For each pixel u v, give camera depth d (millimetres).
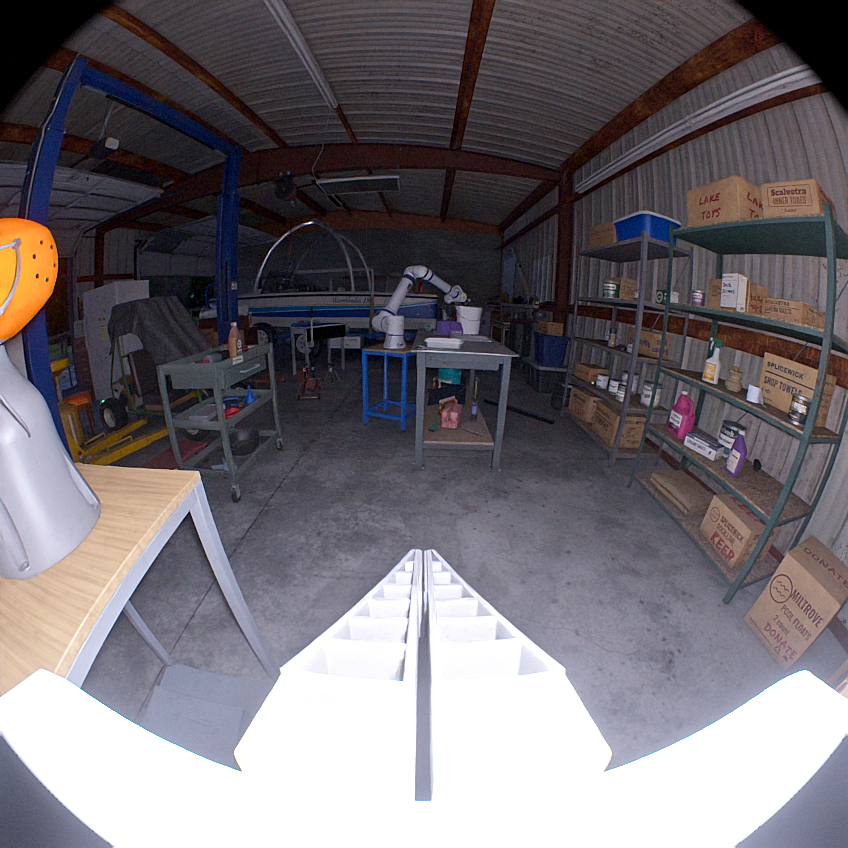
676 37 762
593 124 2676
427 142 4172
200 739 433
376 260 9545
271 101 2706
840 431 716
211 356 1691
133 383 2682
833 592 458
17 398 196
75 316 4064
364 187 4300
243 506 1800
